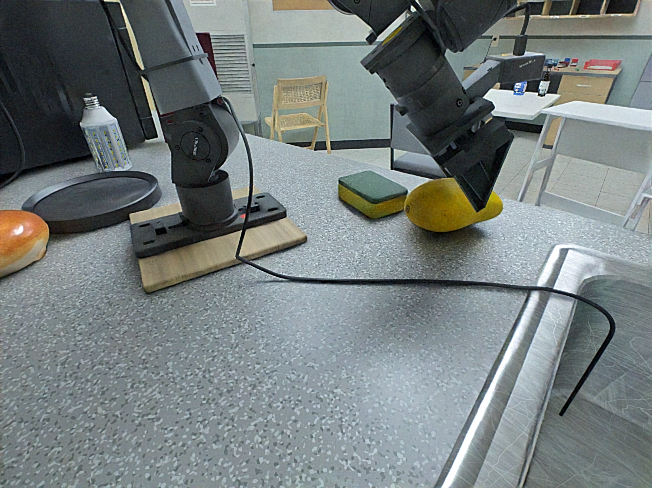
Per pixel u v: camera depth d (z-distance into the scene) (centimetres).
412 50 31.3
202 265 36.9
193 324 31.0
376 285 35.2
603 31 335.3
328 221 47.0
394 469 20.6
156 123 97.9
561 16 328.1
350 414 23.6
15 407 24.5
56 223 44.2
